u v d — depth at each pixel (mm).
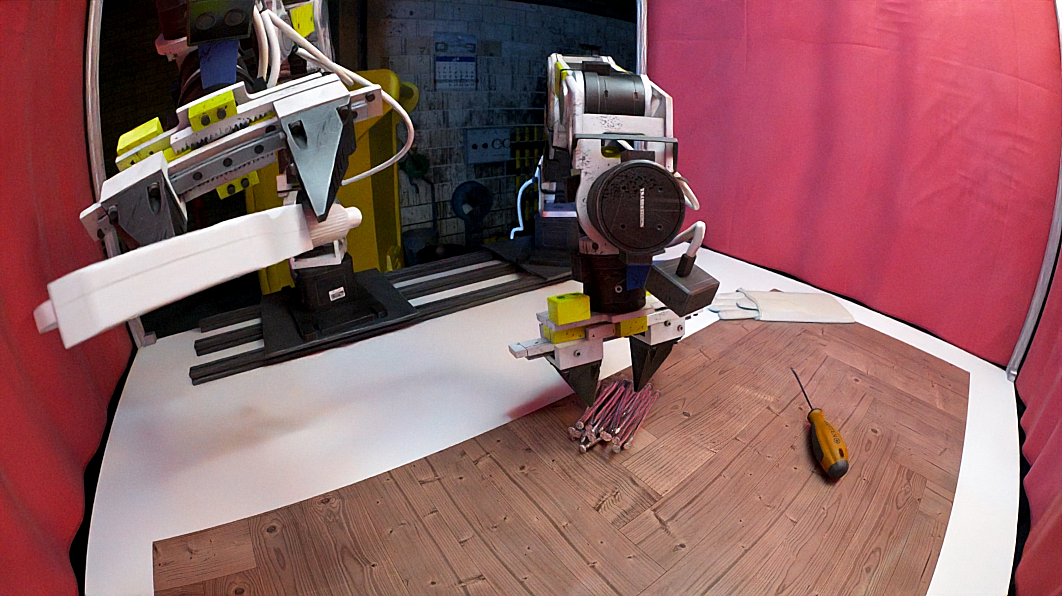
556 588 255
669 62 919
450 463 373
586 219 317
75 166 339
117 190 144
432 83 2861
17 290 197
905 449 332
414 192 3093
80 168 357
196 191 198
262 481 325
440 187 3200
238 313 604
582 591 252
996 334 436
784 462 352
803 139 721
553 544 292
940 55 419
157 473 298
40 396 214
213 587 209
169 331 2098
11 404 151
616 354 552
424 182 3111
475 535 299
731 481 340
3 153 158
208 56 179
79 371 303
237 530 266
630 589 251
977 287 462
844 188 666
